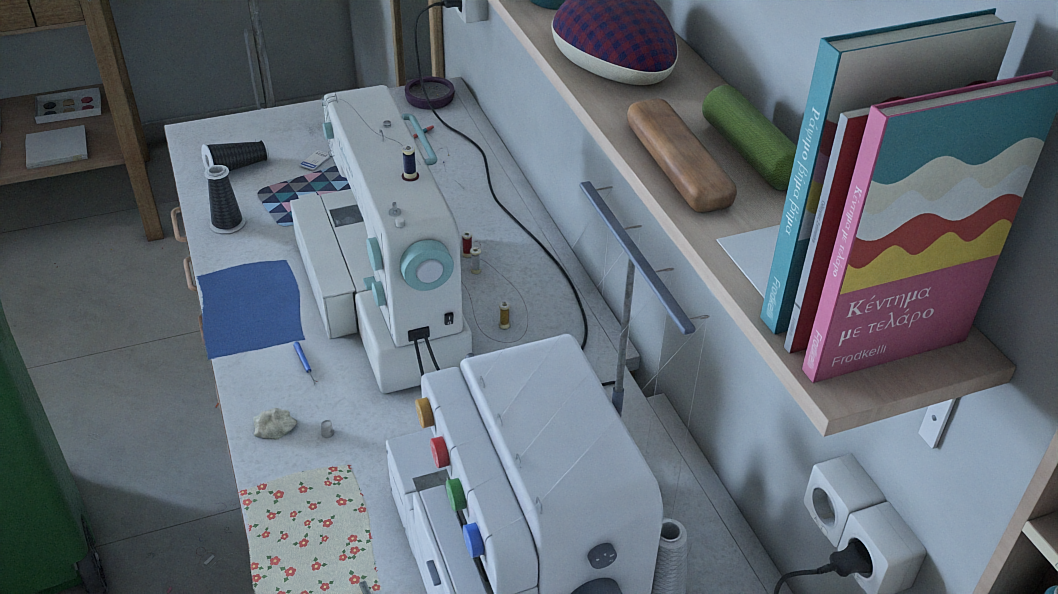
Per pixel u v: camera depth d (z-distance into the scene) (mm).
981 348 816
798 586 1231
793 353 808
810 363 781
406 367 1449
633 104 1035
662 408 1469
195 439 2382
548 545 1004
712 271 883
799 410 1137
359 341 1563
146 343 2619
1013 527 754
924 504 957
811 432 1123
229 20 3163
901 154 659
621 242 997
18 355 1851
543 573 1029
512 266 1703
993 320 816
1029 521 737
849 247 700
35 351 2590
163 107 3263
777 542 1258
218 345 1550
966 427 876
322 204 1671
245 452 1396
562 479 1035
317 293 1565
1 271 2822
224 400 1467
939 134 660
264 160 1923
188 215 1793
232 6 3140
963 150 677
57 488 1800
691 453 1408
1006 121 675
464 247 1707
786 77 1018
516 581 1019
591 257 1661
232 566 2127
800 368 796
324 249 1584
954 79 716
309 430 1427
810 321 792
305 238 1604
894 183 674
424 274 1322
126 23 3060
